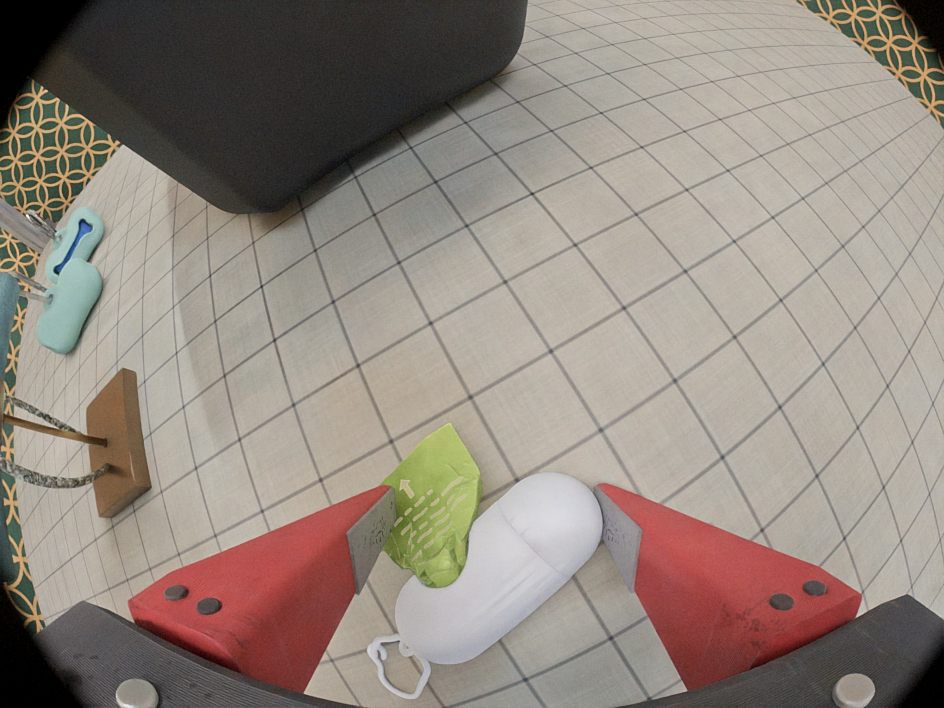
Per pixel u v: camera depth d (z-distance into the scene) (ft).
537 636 0.380
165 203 0.757
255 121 0.390
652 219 0.539
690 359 0.465
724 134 0.589
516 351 0.498
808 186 0.532
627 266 0.518
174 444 0.518
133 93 0.220
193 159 0.366
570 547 0.314
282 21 0.286
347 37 0.366
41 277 0.899
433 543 0.371
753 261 0.497
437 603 0.308
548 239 0.546
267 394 0.523
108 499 0.455
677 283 0.501
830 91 0.635
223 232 0.659
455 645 0.292
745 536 0.382
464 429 0.474
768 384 0.438
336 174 0.655
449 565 0.329
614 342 0.485
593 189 0.568
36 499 0.530
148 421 0.541
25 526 0.506
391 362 0.514
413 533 0.394
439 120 0.669
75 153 0.879
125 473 0.468
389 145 0.662
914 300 0.430
